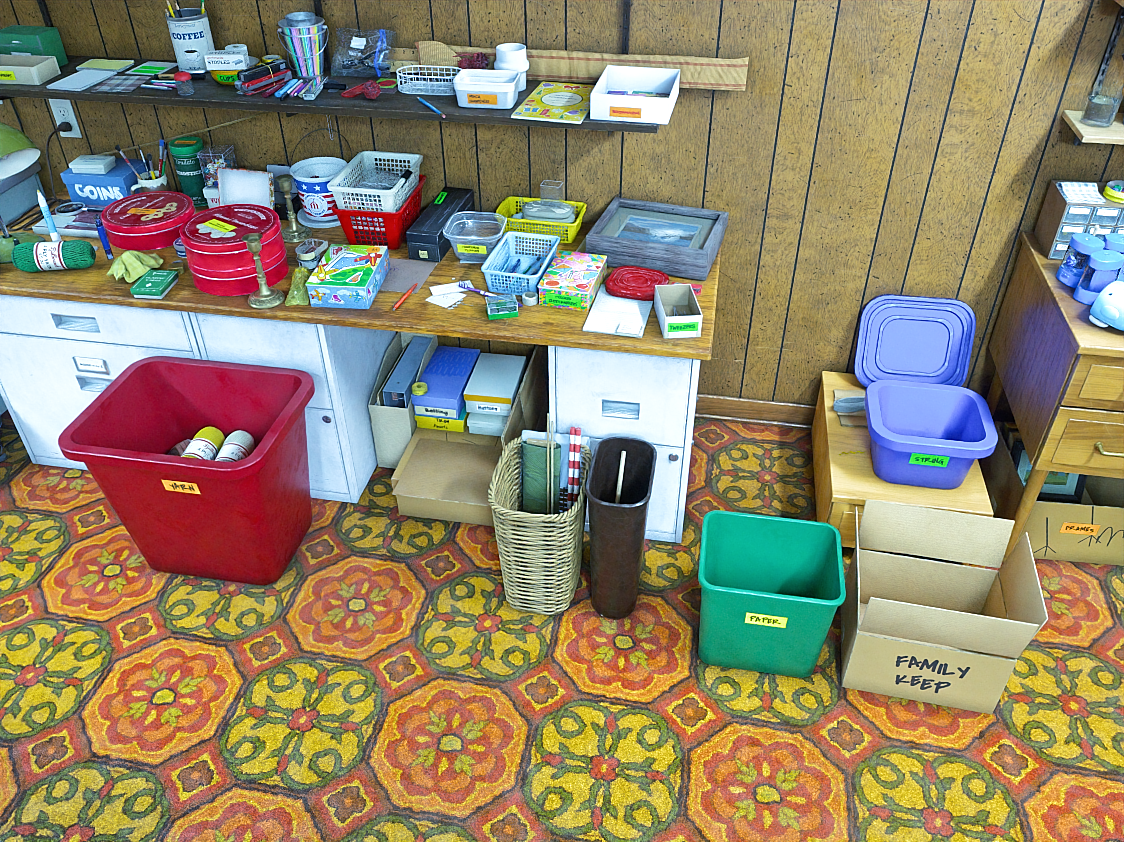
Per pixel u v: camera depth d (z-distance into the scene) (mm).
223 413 2437
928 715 2046
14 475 2729
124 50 2557
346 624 2265
